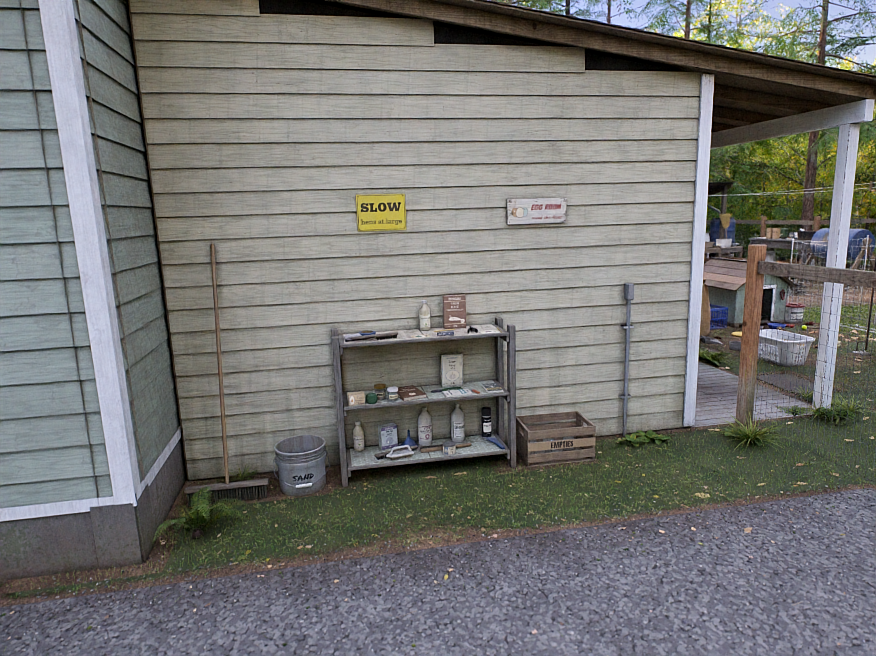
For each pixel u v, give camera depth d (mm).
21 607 2517
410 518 3153
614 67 3727
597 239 3908
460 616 2379
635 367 4146
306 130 3434
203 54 3257
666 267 4049
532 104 3661
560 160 3757
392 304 3727
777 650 2146
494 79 3589
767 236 12908
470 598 2488
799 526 2956
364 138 3501
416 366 3833
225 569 2749
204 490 3163
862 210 22310
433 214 3671
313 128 3440
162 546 2961
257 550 2894
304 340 3658
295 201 3496
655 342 4142
